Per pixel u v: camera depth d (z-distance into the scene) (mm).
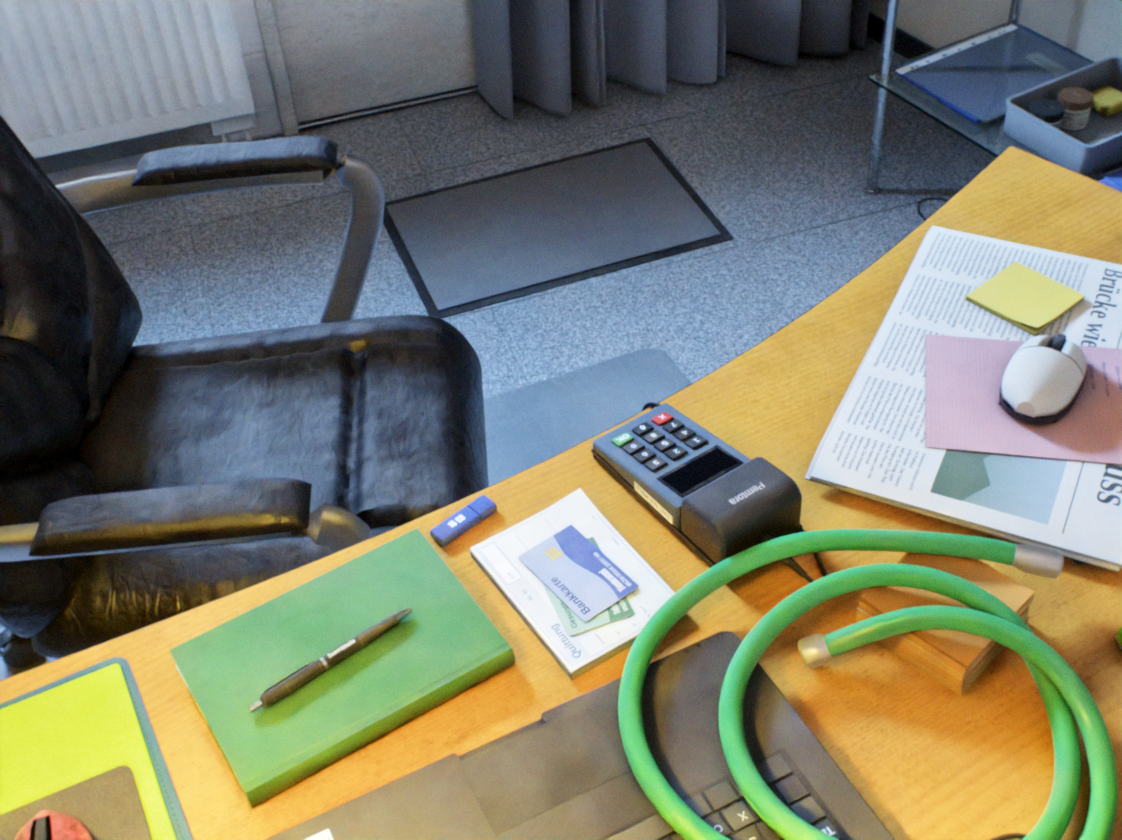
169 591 1433
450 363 1687
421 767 947
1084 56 2712
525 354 2433
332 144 1699
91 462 1564
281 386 1647
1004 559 1007
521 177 2852
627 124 3001
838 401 1204
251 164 1658
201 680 987
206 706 970
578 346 2442
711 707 953
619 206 2755
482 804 905
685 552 1082
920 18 3081
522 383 2375
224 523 1211
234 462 1562
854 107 3008
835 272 2567
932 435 1135
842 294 1317
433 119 3059
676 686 968
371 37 2981
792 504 1055
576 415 2307
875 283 1327
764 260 2606
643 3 2925
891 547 1016
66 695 1002
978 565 1012
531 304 2540
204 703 972
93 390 1601
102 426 1604
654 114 3027
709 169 2851
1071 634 1004
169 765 958
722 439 1176
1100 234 1369
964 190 1438
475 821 896
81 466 1490
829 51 3137
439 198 2809
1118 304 1250
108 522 1212
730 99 3060
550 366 2405
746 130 2958
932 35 3068
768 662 999
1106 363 1189
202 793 940
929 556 1021
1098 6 2635
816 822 883
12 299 1469
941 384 1181
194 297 2607
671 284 2564
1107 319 1235
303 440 1577
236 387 1651
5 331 1463
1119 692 965
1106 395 1159
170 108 2770
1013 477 1096
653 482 1093
